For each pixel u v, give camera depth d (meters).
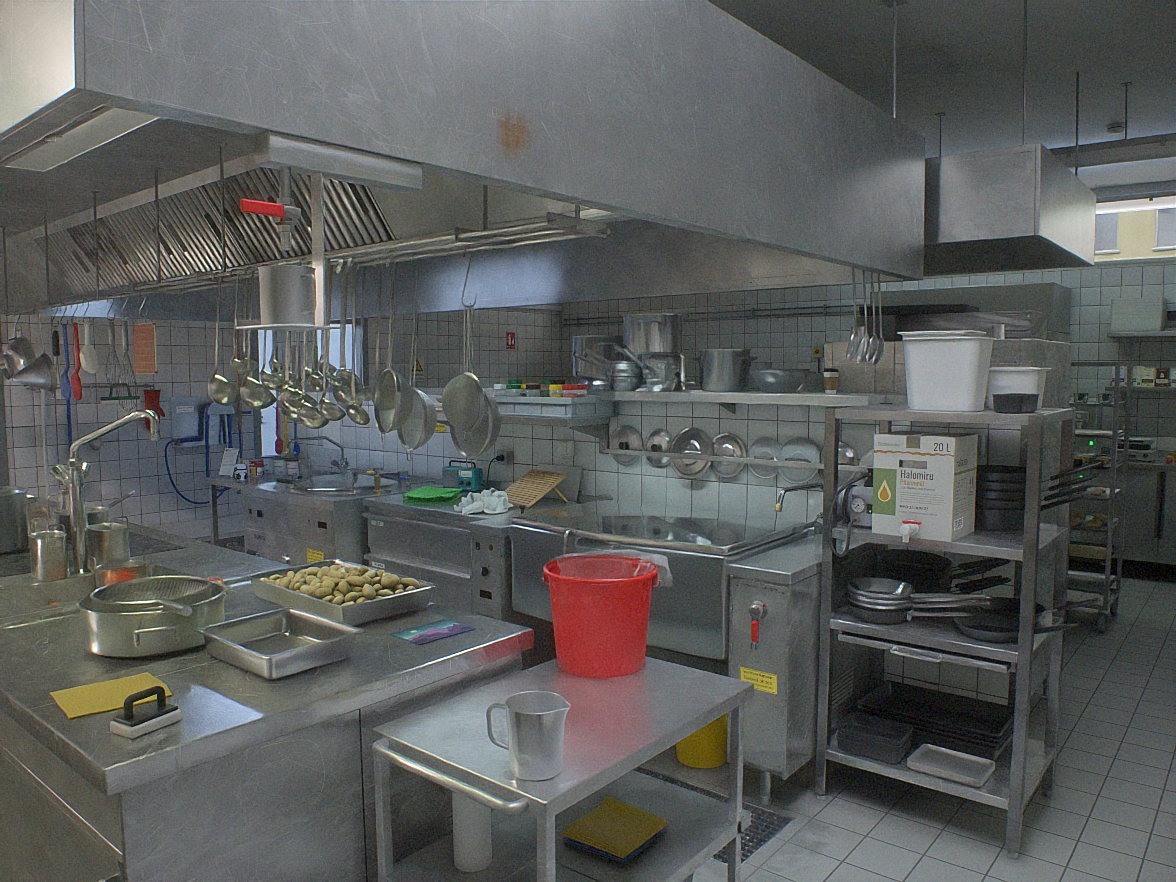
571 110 1.796
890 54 4.025
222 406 7.285
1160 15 3.480
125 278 4.395
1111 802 3.109
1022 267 4.449
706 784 3.331
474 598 4.014
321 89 1.339
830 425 3.078
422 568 4.476
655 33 2.010
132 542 3.347
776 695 3.038
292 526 4.983
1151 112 4.839
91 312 5.475
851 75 4.329
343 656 1.979
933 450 2.852
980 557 3.396
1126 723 3.814
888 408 3.089
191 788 1.558
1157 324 6.515
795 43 3.903
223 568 2.913
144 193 3.712
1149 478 6.338
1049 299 6.591
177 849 1.540
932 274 4.753
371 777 1.876
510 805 1.513
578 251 4.655
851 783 3.319
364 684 1.835
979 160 3.434
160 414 6.940
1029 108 4.828
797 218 2.614
